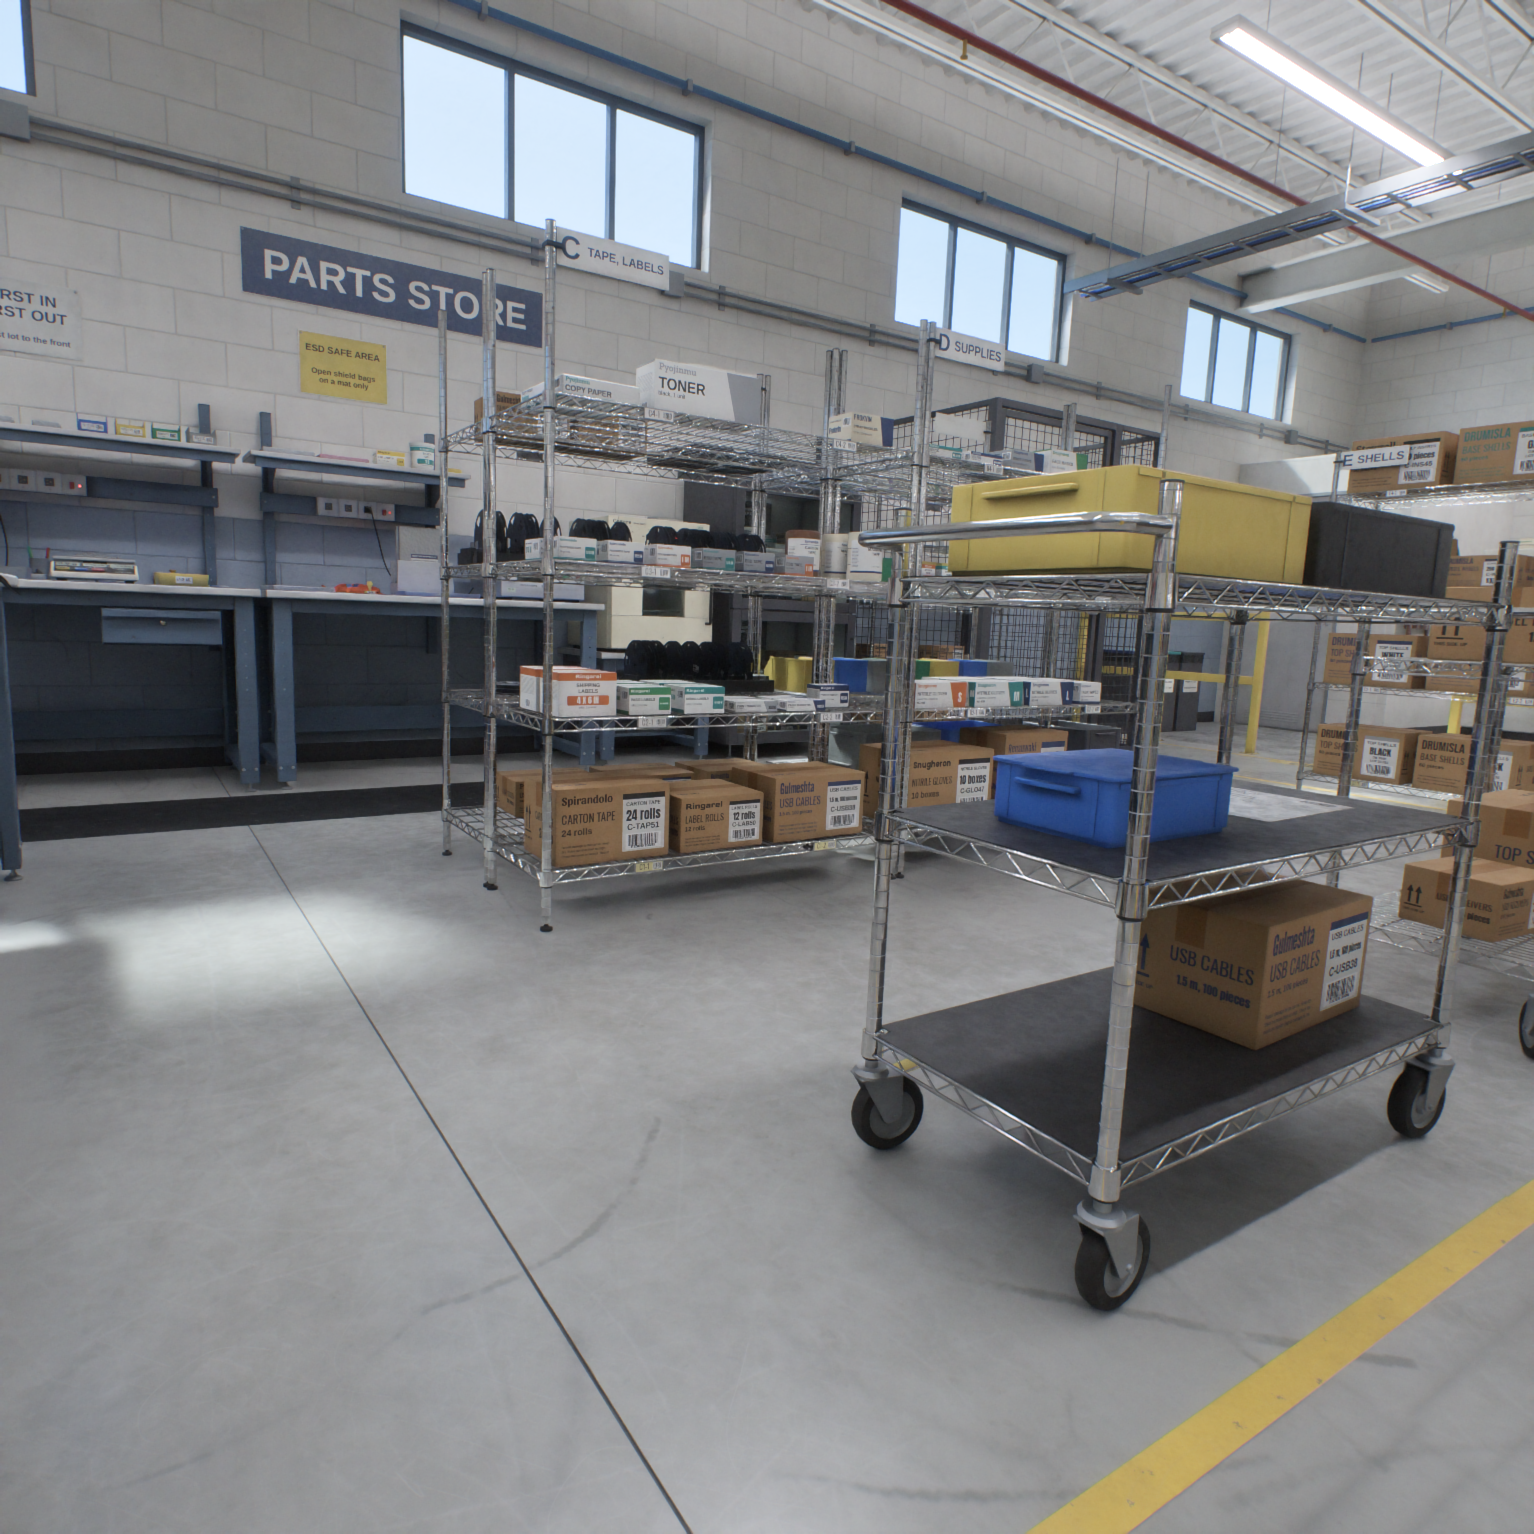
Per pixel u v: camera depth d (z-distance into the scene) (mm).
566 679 2546
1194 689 8534
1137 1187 1493
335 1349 1109
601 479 5788
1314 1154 1608
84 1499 914
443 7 4969
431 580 4878
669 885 3057
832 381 3352
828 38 6199
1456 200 8362
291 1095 1673
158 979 2155
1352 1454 1019
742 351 6180
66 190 4260
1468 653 2155
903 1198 1441
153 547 4619
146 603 3969
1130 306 8093
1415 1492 976
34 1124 1551
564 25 5305
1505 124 7089
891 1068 1571
